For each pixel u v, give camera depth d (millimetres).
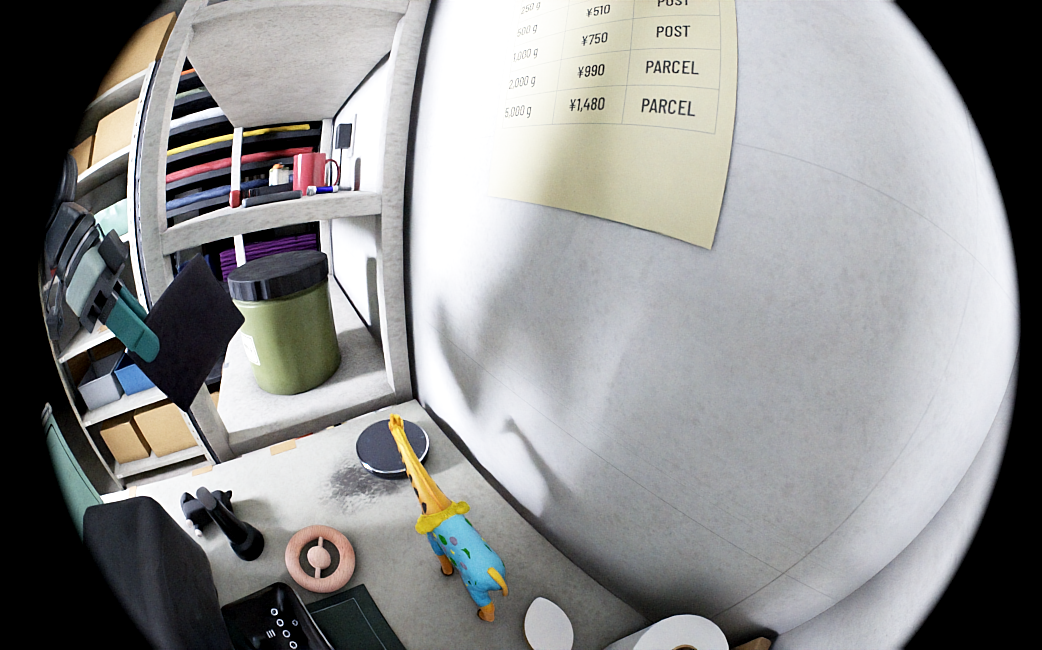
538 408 298
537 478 330
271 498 278
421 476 233
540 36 182
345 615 181
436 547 234
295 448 368
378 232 411
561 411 275
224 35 113
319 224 1033
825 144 82
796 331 122
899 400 72
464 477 395
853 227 85
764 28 73
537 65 195
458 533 204
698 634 133
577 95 181
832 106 69
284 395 451
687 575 195
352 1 191
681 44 115
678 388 185
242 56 197
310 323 451
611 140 175
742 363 150
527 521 343
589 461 261
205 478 248
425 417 493
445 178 331
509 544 310
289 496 293
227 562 165
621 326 209
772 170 111
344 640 154
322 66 368
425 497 225
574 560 318
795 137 94
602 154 183
